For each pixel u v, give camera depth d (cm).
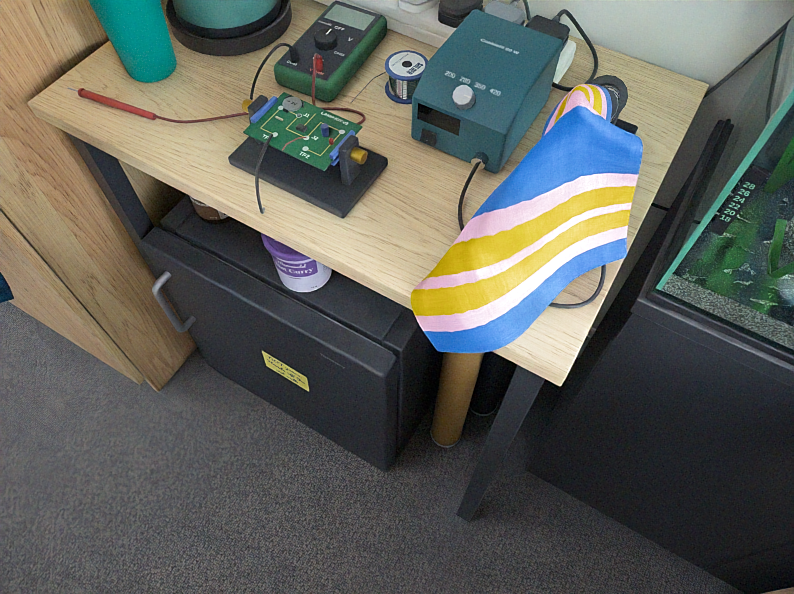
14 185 78.9
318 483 121.9
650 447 85.4
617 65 75.7
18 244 83.7
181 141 68.4
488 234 50.2
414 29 76.5
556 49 64.1
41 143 79.6
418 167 66.6
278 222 62.5
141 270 108.5
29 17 70.9
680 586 112.6
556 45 64.3
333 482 122.0
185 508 119.2
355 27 74.1
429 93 62.9
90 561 114.1
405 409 104.5
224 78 73.9
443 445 125.2
